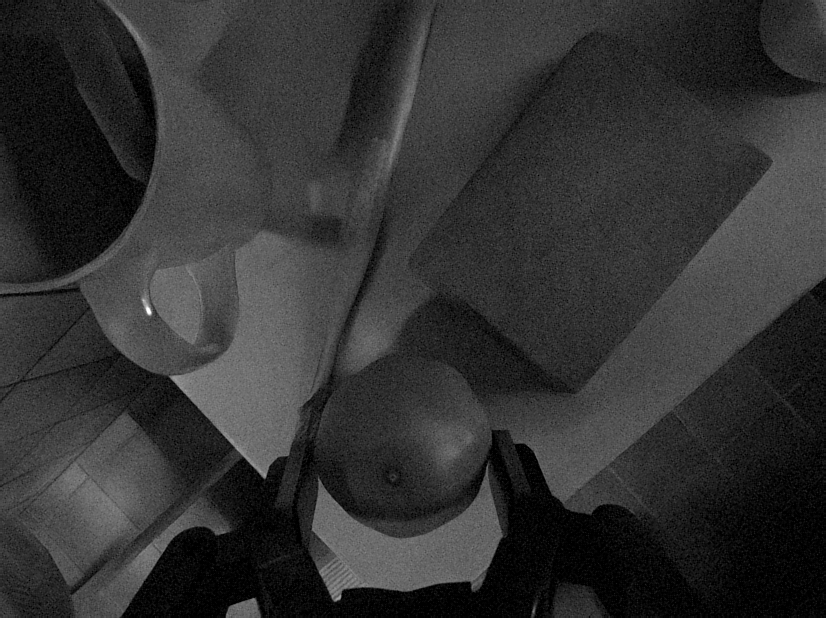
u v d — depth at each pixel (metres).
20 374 0.618
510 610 0.119
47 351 0.627
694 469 1.020
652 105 0.183
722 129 0.182
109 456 1.122
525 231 0.190
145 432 1.110
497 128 0.208
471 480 0.176
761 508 1.016
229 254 0.195
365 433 0.171
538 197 0.189
